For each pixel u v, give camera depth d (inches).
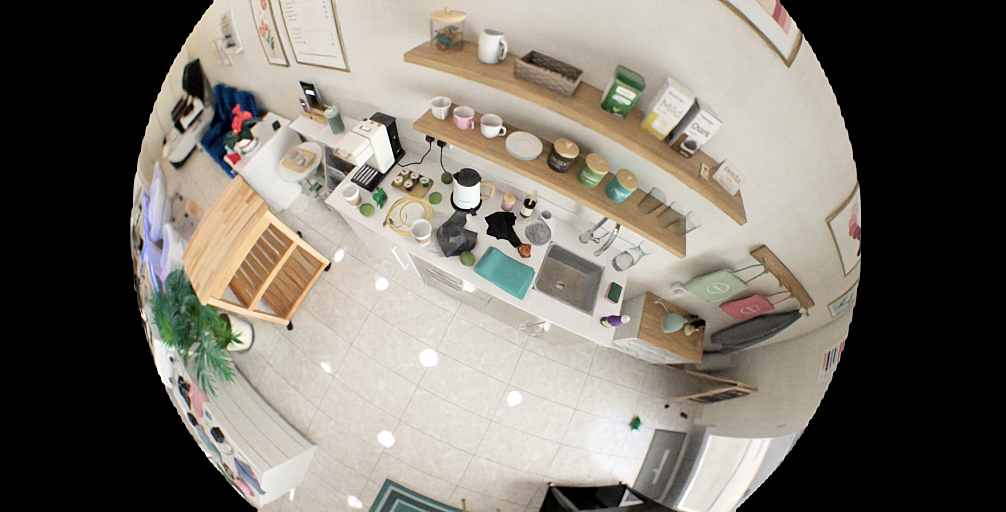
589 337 38.76
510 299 39.97
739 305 37.63
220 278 31.04
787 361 35.23
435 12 19.89
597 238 44.86
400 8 23.79
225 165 60.51
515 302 39.86
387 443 50.39
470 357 65.74
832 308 19.01
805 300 25.87
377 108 43.54
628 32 17.78
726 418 47.58
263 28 29.26
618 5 15.91
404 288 71.68
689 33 14.44
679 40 15.63
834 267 16.07
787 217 20.85
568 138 32.64
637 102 23.65
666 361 61.22
